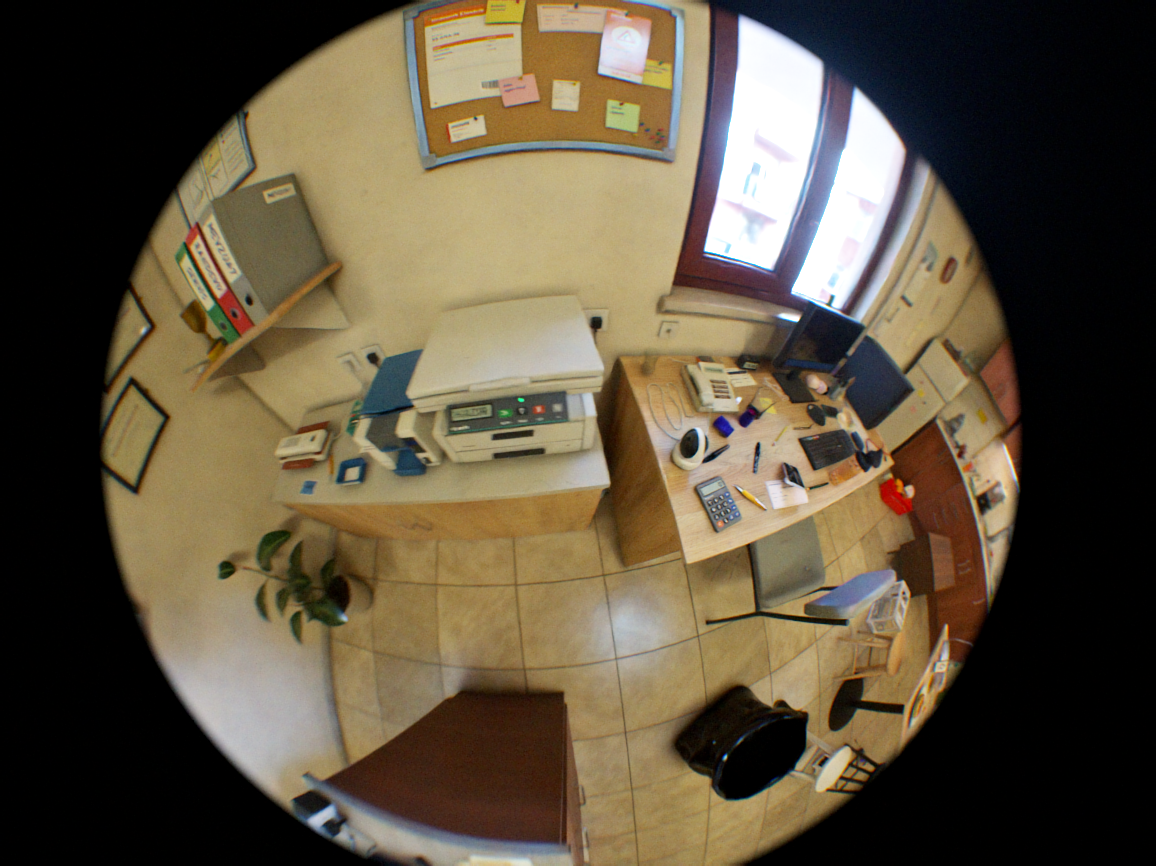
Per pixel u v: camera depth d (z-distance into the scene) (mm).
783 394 807
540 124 259
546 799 173
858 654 512
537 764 308
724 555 1137
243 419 585
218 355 278
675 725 643
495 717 571
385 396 570
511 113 227
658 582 1097
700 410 736
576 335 526
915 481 860
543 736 453
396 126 184
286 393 730
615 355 906
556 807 147
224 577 284
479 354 499
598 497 774
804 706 474
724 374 787
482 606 1050
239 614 321
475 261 549
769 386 809
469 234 481
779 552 716
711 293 734
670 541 629
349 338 641
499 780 231
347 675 706
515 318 576
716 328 805
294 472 663
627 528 1068
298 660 518
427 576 1117
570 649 935
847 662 522
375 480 655
